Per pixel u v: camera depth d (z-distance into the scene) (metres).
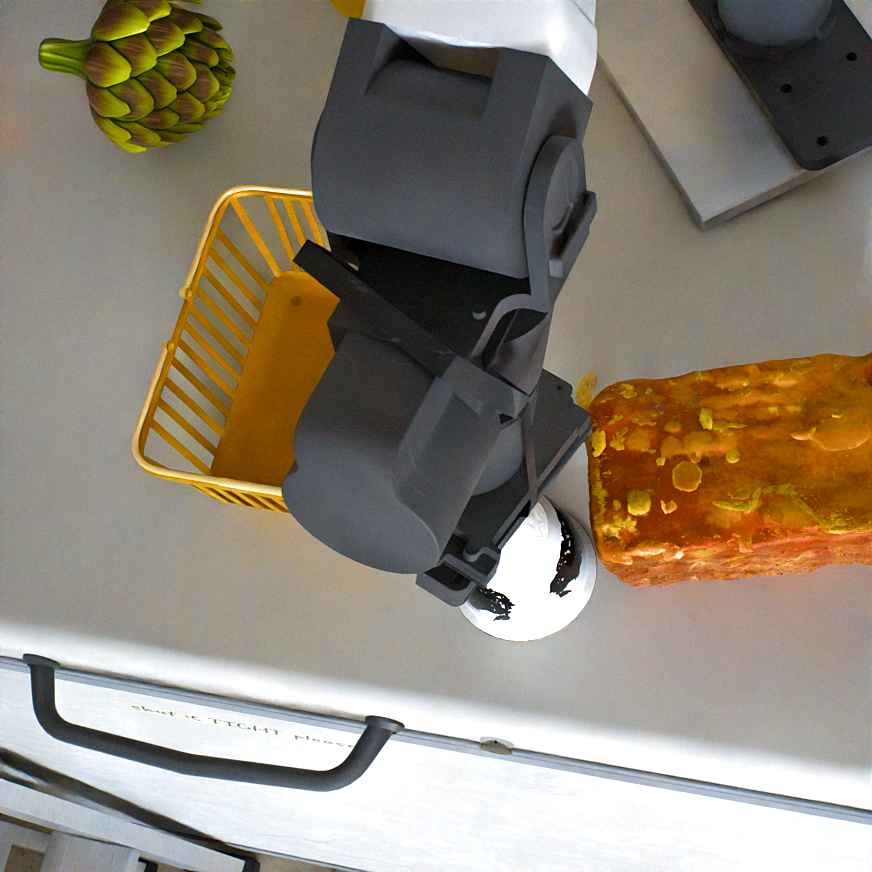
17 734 1.240
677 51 0.932
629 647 0.813
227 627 0.862
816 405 0.785
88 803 1.582
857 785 0.766
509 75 0.488
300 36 1.013
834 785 0.770
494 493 0.637
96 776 1.370
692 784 0.816
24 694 1.056
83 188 1.000
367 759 0.838
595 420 0.806
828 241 0.880
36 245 0.990
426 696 0.825
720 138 0.903
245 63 1.013
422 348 0.514
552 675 0.815
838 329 0.858
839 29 0.904
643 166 0.923
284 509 0.875
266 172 0.976
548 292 0.523
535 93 0.485
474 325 0.524
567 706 0.807
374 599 0.851
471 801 1.054
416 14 0.499
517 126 0.486
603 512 0.786
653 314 0.884
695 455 0.784
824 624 0.797
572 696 0.808
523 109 0.486
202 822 1.512
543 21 0.487
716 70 0.922
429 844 1.298
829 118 0.882
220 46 0.950
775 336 0.864
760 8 0.870
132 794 1.431
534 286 0.523
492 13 0.491
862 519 0.758
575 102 0.520
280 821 1.373
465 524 0.629
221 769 0.851
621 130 0.936
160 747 0.865
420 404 0.509
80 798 1.556
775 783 0.783
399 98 0.500
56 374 0.949
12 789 1.322
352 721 0.865
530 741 0.817
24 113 1.035
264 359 0.919
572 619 0.823
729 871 1.090
